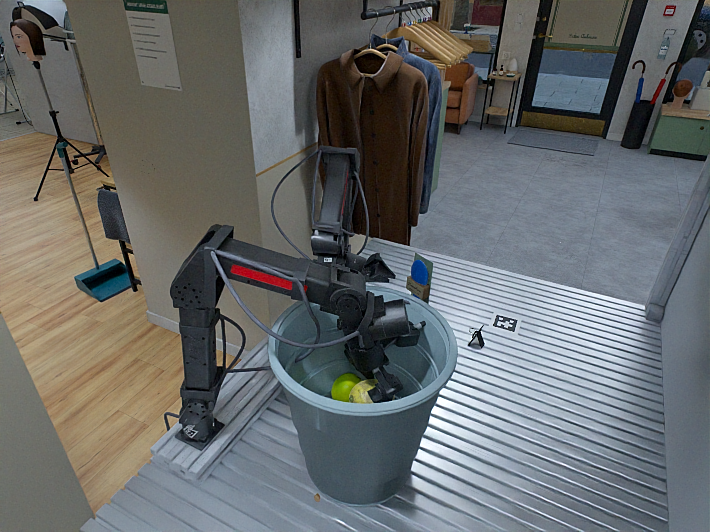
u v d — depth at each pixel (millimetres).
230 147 1854
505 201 4164
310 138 2148
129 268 2879
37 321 2718
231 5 1570
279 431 1045
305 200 2244
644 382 1184
